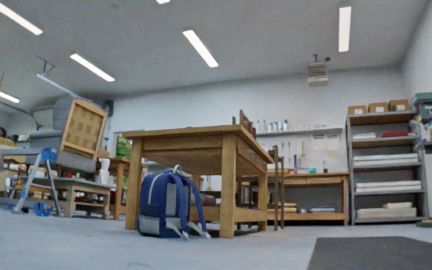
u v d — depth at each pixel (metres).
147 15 4.443
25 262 0.609
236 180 3.729
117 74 6.488
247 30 4.731
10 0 3.946
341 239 1.743
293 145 5.705
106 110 7.497
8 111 9.297
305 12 4.157
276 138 5.845
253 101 6.255
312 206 4.792
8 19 4.405
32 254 0.719
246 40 5.018
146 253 1.020
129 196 2.307
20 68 6.191
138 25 4.703
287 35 4.779
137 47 5.375
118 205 4.049
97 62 5.954
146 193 1.821
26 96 7.898
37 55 5.635
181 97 6.939
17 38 4.987
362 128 5.287
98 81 6.866
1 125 9.133
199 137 2.258
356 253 1.034
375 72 5.438
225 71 6.179
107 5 4.194
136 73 6.421
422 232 2.058
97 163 4.323
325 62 5.068
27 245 0.853
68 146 3.700
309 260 0.953
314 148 5.541
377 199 4.868
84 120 3.915
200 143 2.243
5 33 4.805
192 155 2.290
